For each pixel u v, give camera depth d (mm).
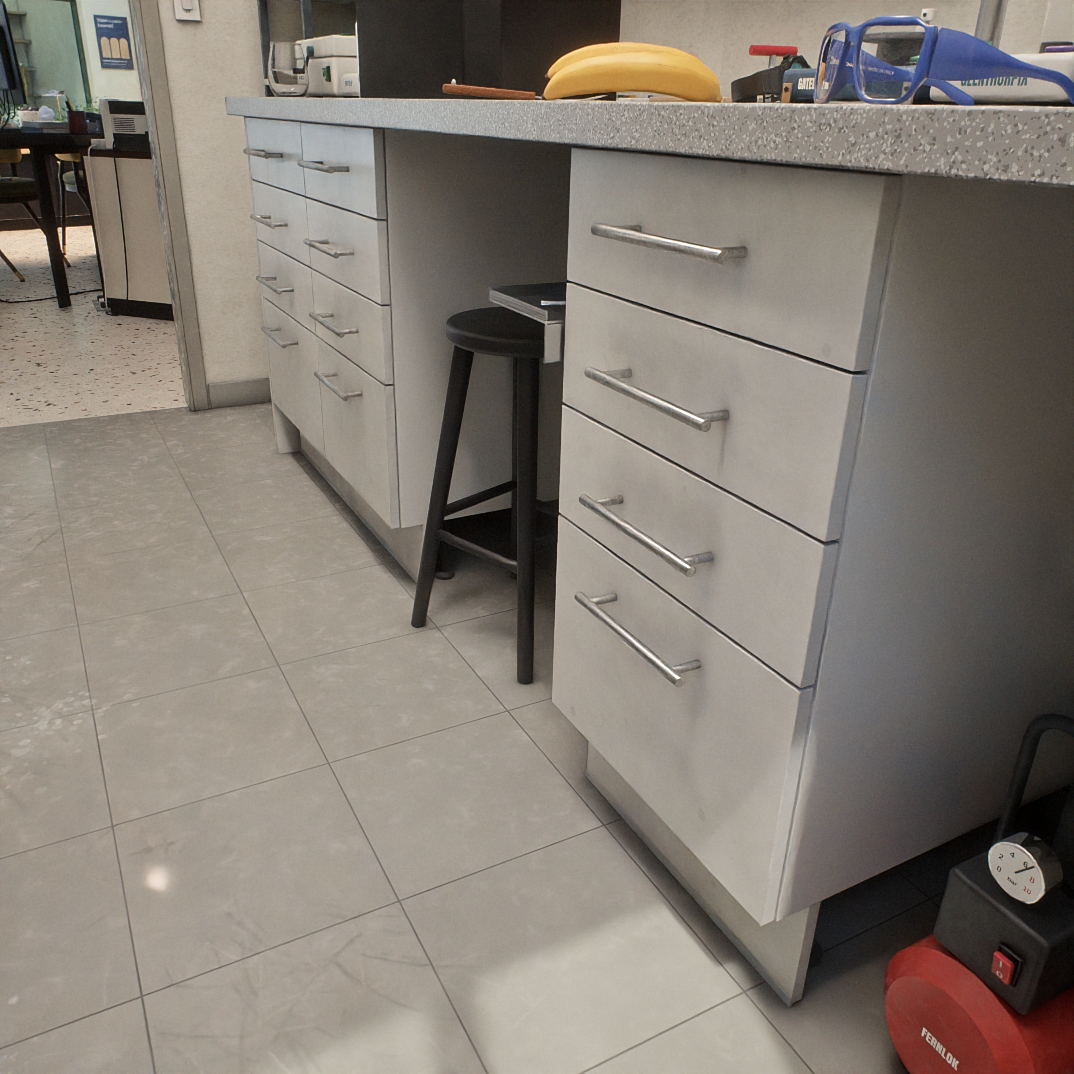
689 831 1035
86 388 3165
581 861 1229
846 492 757
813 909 981
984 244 723
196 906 1146
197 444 2678
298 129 1885
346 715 1510
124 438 2711
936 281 713
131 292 4156
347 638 1727
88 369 3386
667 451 943
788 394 775
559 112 935
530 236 1717
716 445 871
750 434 826
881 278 686
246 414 2945
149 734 1453
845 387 718
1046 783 1131
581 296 1037
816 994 1052
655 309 929
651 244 832
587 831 1281
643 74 964
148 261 4064
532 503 1523
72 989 1035
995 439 823
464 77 1373
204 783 1352
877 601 831
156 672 1611
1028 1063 803
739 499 858
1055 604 980
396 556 2022
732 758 938
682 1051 984
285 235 2124
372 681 1601
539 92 1444
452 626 1776
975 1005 830
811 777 886
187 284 2813
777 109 676
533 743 1455
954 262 715
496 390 1805
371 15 1493
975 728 999
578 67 987
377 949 1094
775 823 894
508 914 1146
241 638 1719
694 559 896
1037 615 971
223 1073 950
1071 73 698
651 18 1751
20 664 1623
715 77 983
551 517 2260
